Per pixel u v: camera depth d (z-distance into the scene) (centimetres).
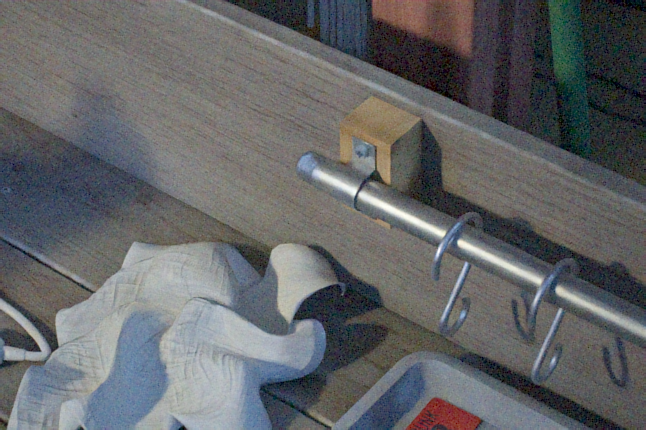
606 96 276.9
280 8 298.0
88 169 134.4
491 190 107.3
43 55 131.8
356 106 111.1
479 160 106.4
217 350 116.4
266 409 115.1
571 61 119.8
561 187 103.0
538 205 105.3
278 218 124.0
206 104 121.7
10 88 137.8
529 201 105.6
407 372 114.4
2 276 125.5
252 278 123.2
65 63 130.5
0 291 124.3
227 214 127.9
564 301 100.1
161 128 127.1
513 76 127.0
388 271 119.1
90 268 125.9
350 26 129.2
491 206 108.2
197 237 128.1
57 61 131.0
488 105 125.6
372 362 118.0
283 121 117.0
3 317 122.3
